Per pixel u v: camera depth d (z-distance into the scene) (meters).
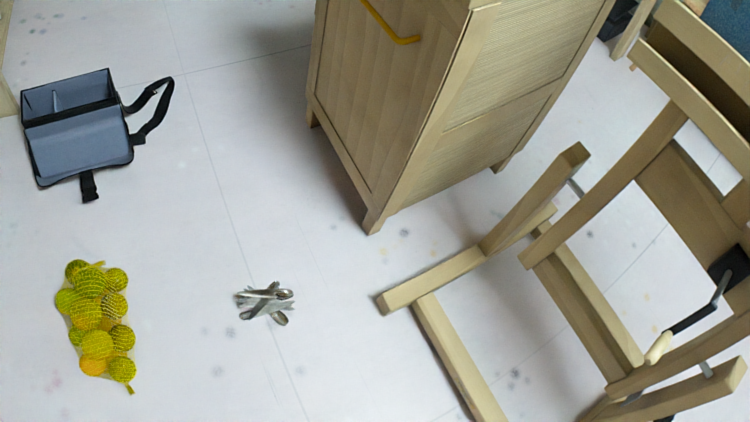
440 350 0.745
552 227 0.696
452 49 0.613
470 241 1.007
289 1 1.857
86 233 1.010
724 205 0.374
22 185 1.101
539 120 1.001
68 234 1.001
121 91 1.424
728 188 0.972
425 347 0.790
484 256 0.902
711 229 0.389
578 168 0.674
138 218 1.062
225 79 1.490
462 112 0.756
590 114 1.338
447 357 0.719
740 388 0.394
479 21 0.581
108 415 0.647
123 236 1.015
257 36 1.673
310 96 1.241
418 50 0.705
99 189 1.122
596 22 0.787
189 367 0.761
